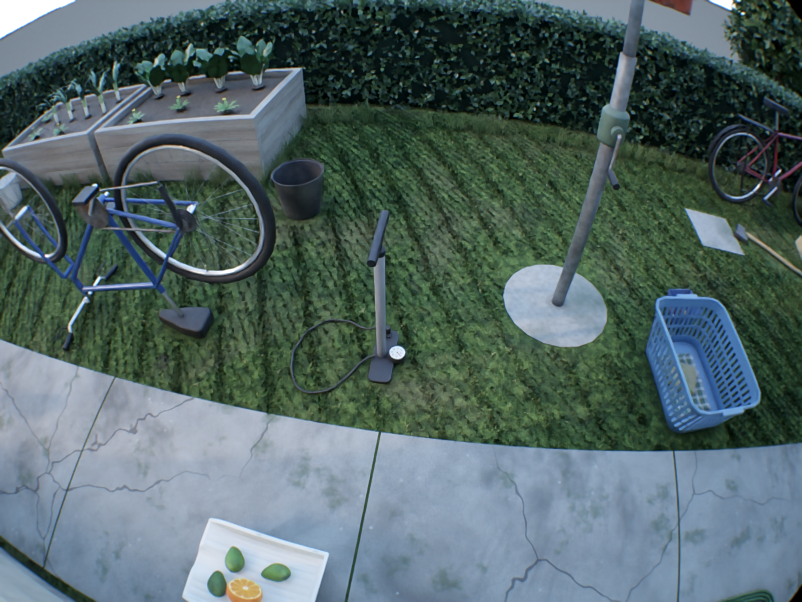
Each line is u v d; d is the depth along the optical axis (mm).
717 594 1049
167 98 2937
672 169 2978
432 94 3359
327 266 2231
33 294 2134
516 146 3056
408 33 2996
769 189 2536
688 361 1793
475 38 2939
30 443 1501
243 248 2307
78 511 1332
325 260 2259
